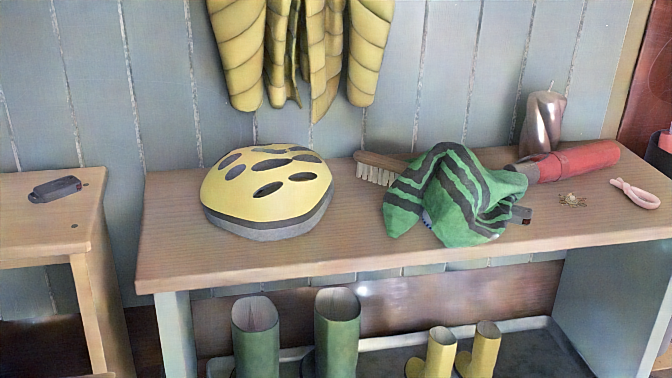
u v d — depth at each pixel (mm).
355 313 1052
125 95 1033
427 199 942
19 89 994
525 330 1434
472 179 898
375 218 987
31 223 879
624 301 1208
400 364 1332
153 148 1088
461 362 1306
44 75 991
